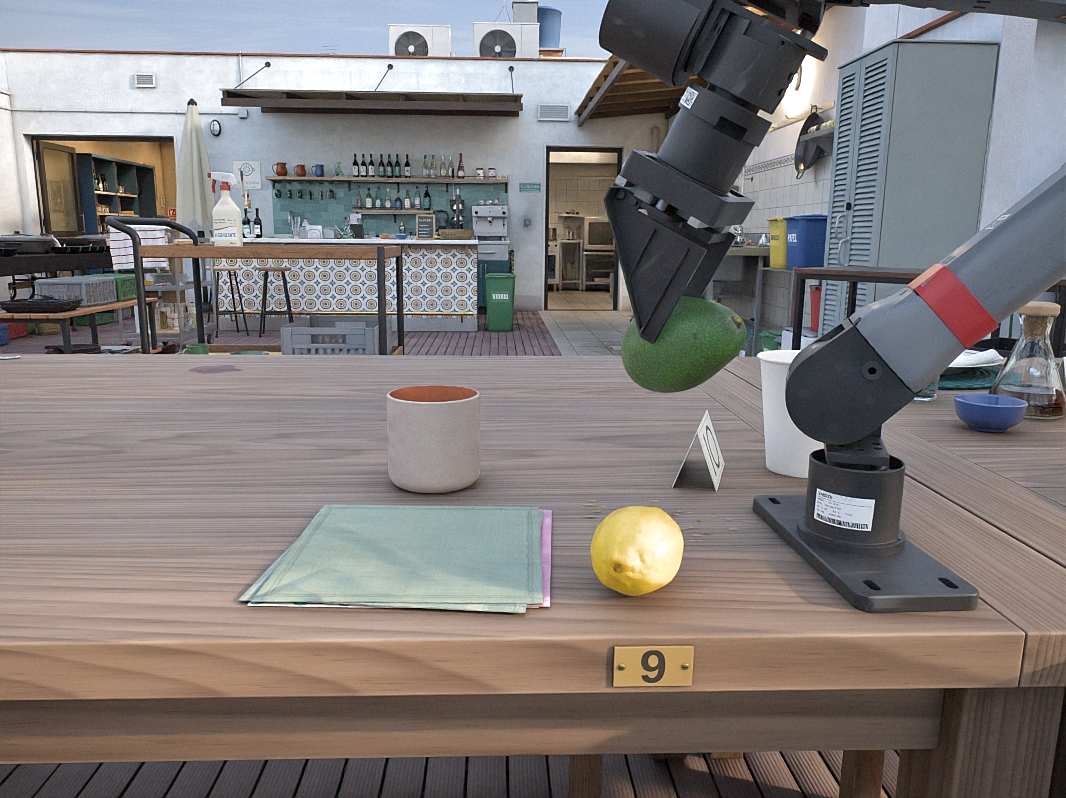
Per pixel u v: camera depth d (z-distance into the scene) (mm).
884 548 526
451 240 7935
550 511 631
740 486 705
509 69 10022
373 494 673
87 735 508
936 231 3630
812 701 523
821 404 523
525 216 10388
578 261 14756
